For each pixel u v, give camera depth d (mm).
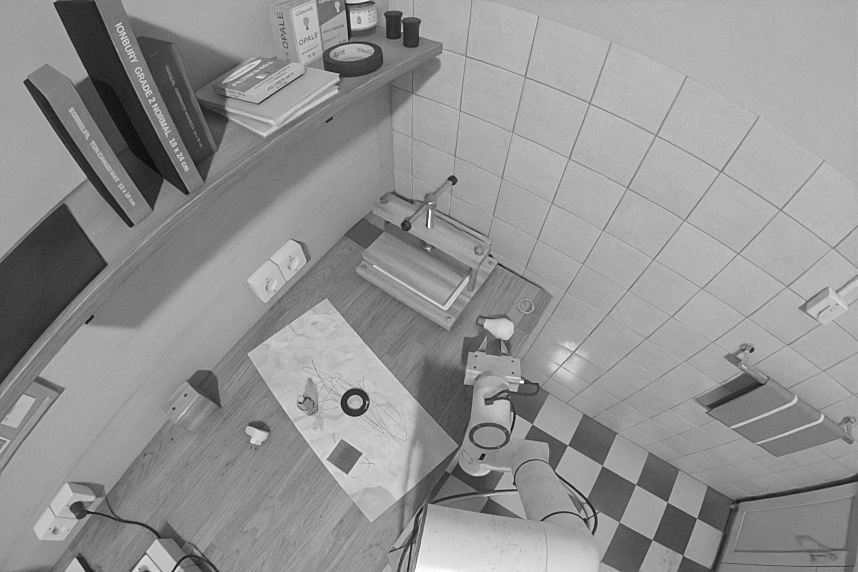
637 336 1128
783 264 657
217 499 745
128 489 716
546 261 1137
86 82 348
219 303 835
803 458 990
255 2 501
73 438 564
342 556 713
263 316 1011
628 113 665
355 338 996
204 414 812
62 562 572
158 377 747
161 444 792
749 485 1320
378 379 941
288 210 895
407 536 1412
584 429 1698
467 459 747
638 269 941
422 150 1088
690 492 1530
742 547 1208
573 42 621
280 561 690
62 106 229
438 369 968
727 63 480
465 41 744
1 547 413
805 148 482
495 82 787
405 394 926
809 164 494
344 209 1109
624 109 664
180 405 746
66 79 222
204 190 406
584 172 833
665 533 1429
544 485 553
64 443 544
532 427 1696
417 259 1003
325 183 966
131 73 259
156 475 749
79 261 335
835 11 307
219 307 841
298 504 764
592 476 1579
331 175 969
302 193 907
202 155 429
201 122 401
